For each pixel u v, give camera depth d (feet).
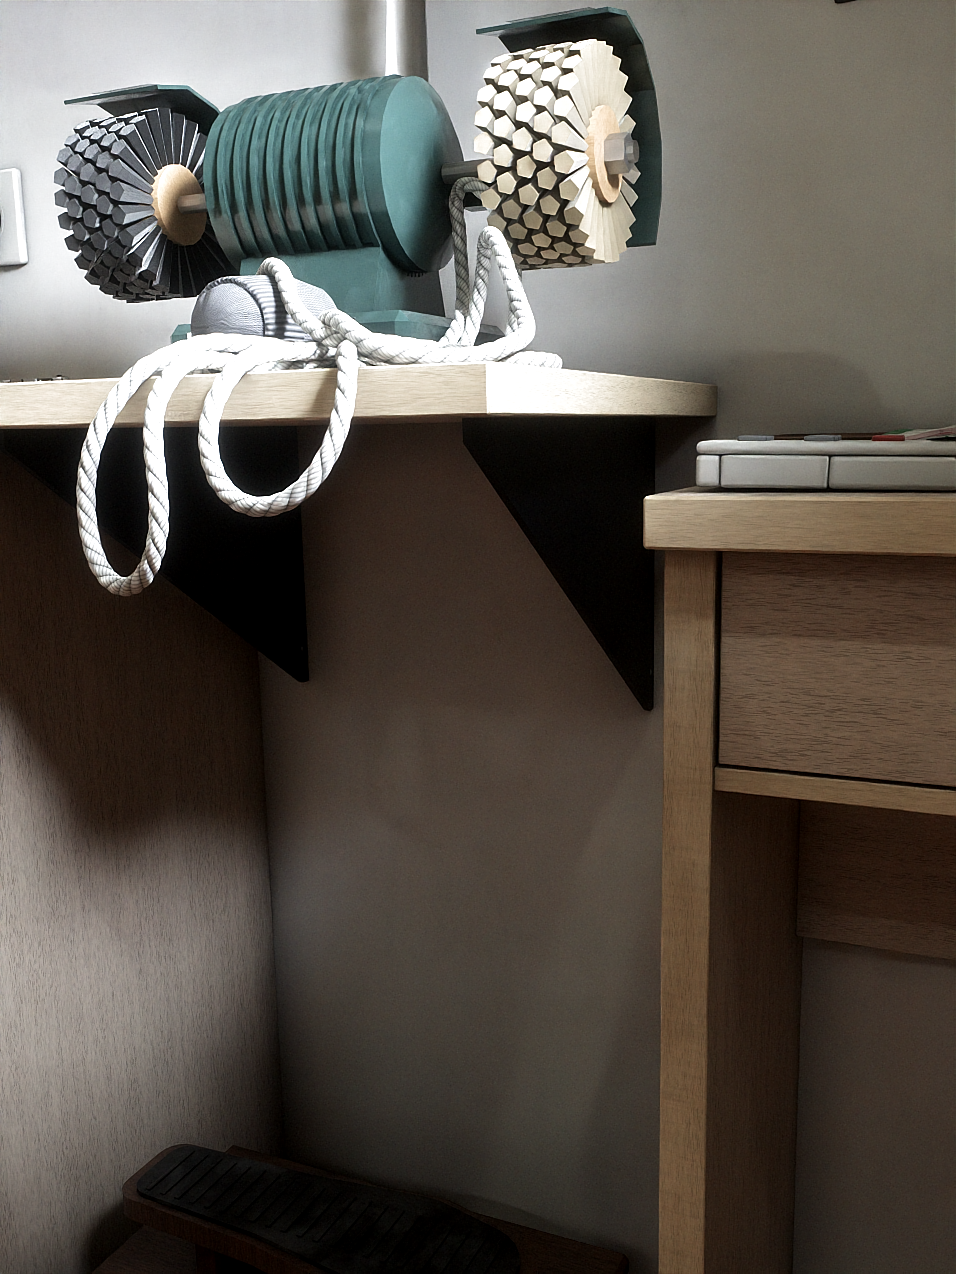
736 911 2.171
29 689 2.673
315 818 3.488
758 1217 2.572
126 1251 2.876
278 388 1.759
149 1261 2.840
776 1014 2.629
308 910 3.558
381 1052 3.537
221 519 2.993
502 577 3.102
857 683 1.819
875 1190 2.970
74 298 3.523
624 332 2.856
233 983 3.451
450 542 3.147
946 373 2.578
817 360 2.684
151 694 3.050
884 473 1.784
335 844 3.474
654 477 2.876
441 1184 3.530
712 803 1.946
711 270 2.746
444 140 2.371
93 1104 2.943
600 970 3.184
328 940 3.546
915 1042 2.862
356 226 2.310
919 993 2.838
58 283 3.538
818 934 2.780
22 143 3.503
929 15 2.473
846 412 2.678
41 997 2.762
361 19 2.996
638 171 2.399
